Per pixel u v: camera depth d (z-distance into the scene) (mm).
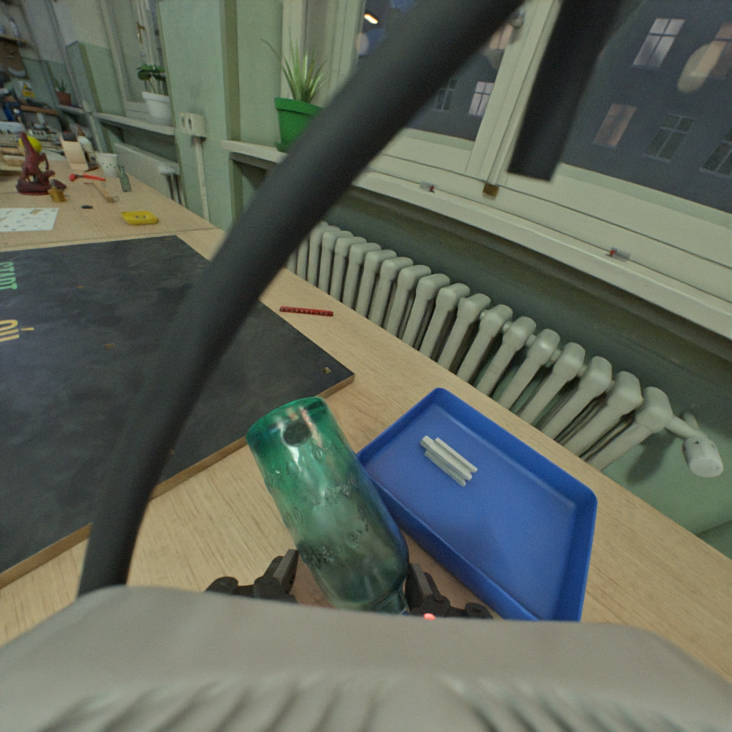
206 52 797
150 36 1332
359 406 317
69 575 146
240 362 308
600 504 275
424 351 726
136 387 249
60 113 2936
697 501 538
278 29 791
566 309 585
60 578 144
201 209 1245
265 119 930
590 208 526
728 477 487
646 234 484
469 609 121
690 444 416
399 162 751
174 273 434
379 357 397
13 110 1781
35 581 140
